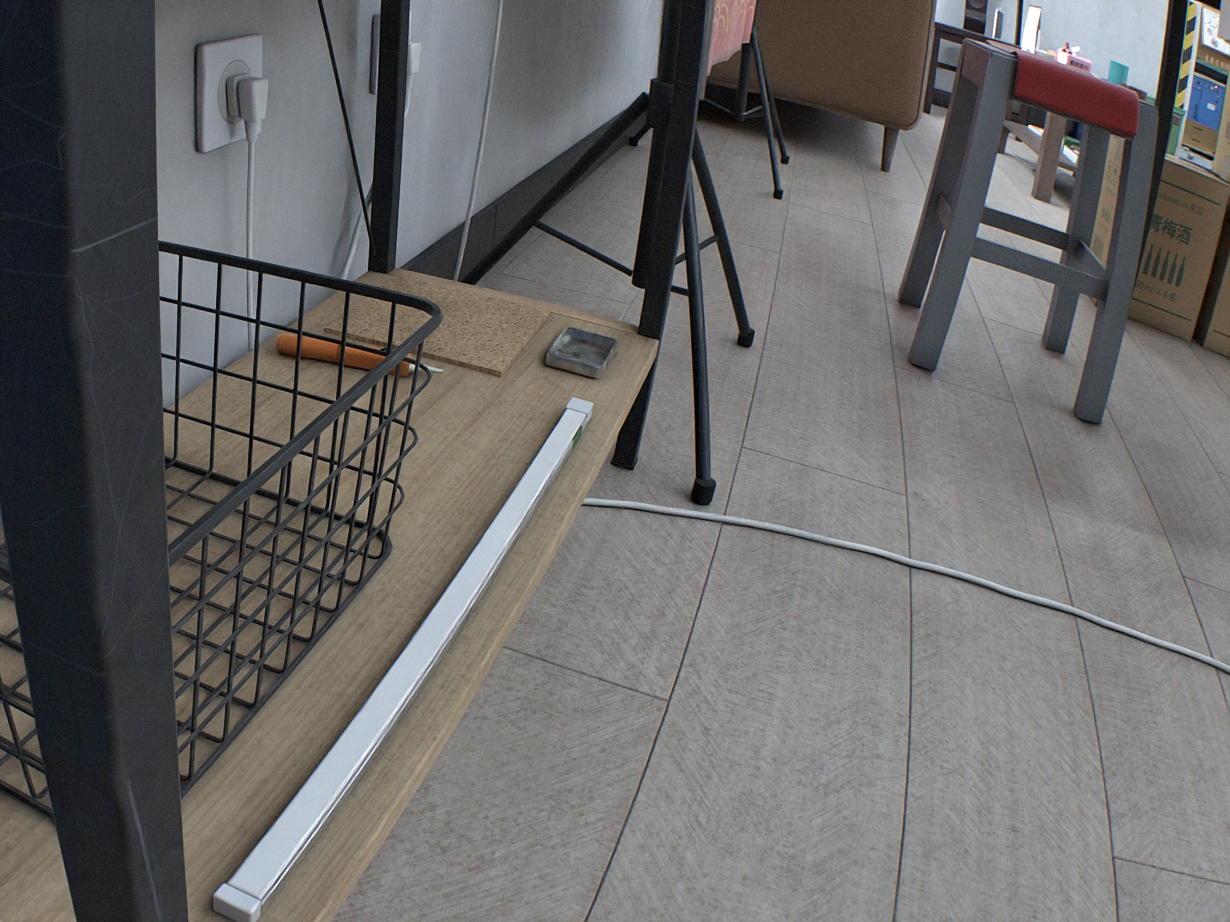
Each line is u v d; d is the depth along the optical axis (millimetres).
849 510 871
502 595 551
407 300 537
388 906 521
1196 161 5103
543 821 572
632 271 1048
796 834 542
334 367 803
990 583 747
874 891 491
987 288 1512
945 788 555
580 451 692
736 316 1180
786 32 2271
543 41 1473
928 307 1141
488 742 634
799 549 817
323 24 773
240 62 740
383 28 882
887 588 761
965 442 994
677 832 555
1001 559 788
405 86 916
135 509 170
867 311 1354
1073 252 1177
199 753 448
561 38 1566
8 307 149
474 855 552
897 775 573
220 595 551
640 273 1033
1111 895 436
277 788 430
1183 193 1280
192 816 414
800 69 2294
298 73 840
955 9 3747
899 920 468
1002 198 2256
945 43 3856
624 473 933
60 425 154
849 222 1804
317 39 852
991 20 3656
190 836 405
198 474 661
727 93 3222
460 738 638
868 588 762
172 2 661
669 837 552
